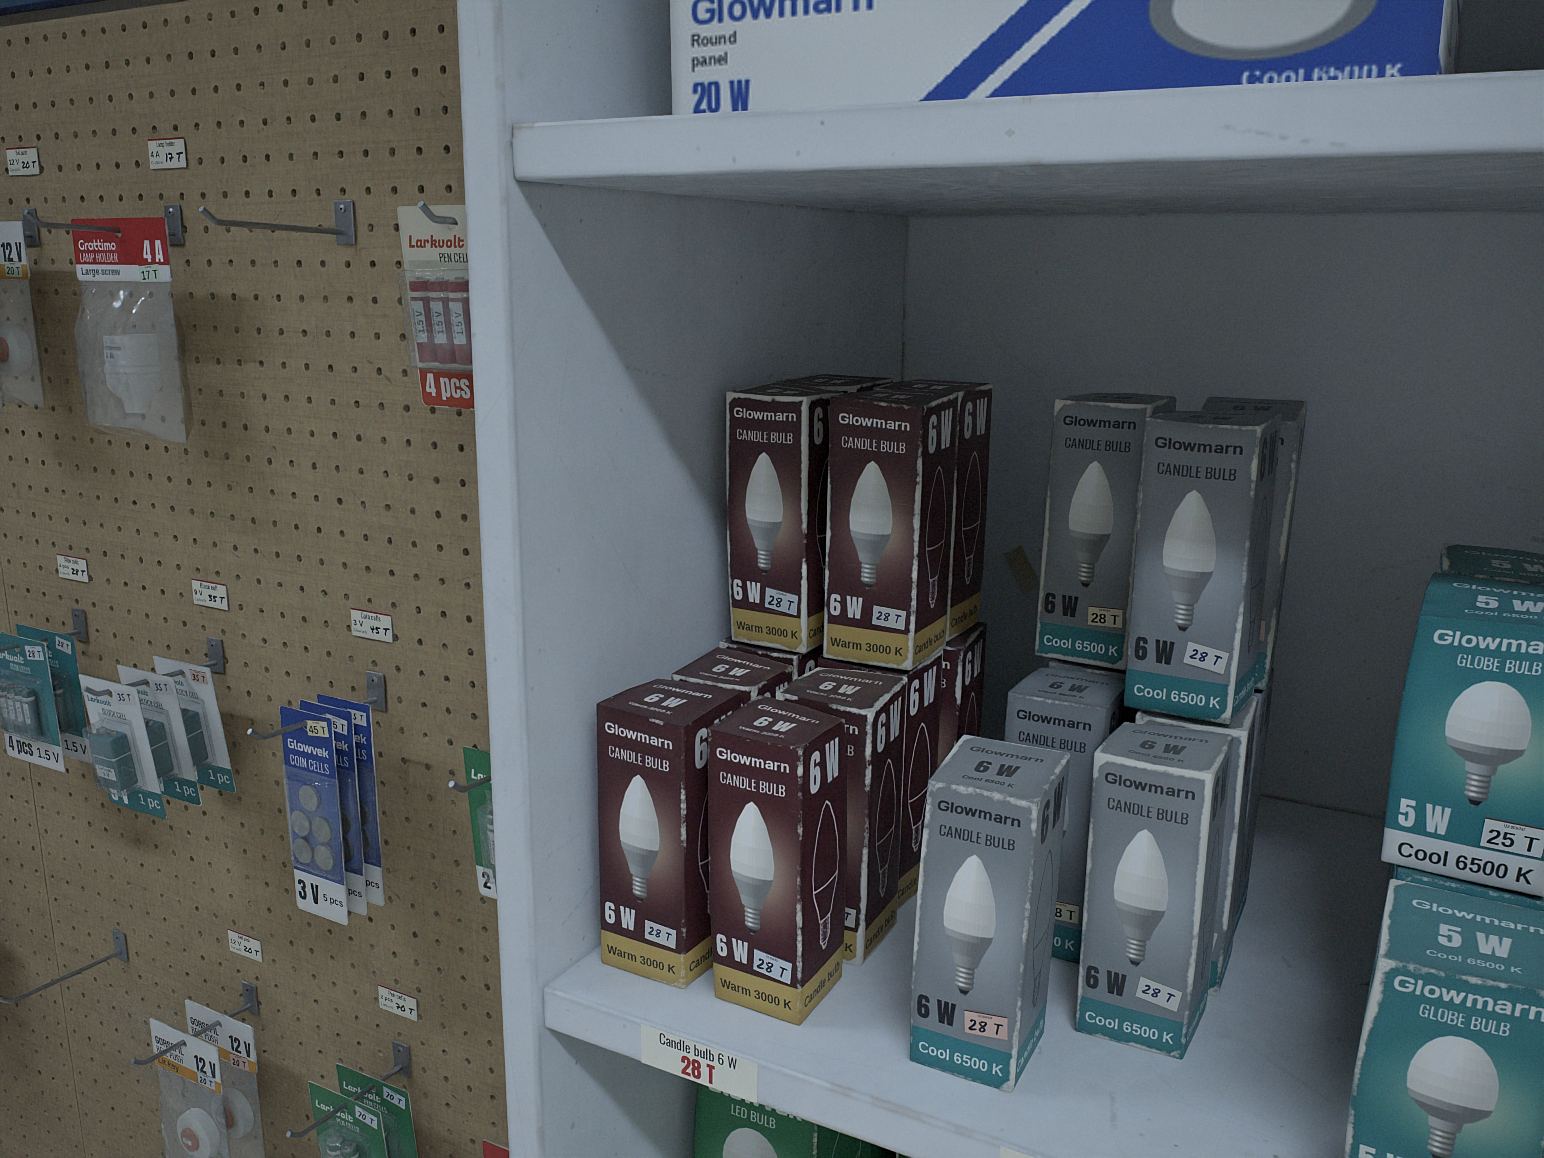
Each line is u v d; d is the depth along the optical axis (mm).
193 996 1210
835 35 404
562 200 455
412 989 1053
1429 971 362
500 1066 1021
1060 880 519
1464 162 321
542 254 449
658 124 399
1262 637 508
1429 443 618
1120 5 364
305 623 1023
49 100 1042
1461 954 368
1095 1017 472
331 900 968
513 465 450
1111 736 467
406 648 974
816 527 550
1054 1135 420
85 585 1156
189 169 980
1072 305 687
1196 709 478
